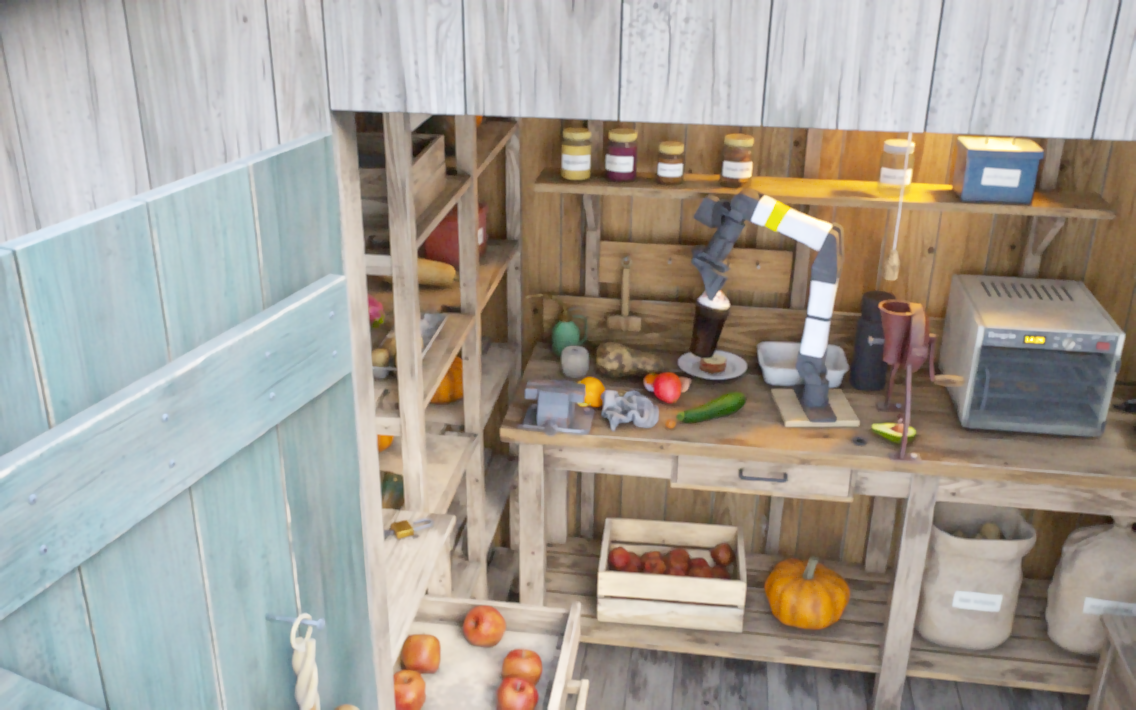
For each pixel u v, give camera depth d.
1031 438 2.711
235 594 1.006
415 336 2.050
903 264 3.050
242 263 0.936
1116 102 0.955
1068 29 0.938
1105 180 2.879
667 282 3.096
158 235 0.836
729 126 2.970
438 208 2.208
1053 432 2.705
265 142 1.089
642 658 3.288
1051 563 3.354
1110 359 2.629
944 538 2.853
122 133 1.108
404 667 2.060
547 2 0.995
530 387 2.667
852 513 3.389
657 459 2.762
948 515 3.007
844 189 2.838
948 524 3.016
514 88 1.031
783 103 0.998
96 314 0.791
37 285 0.738
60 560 0.772
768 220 2.673
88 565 0.825
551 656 2.091
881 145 2.930
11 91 1.112
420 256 2.948
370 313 2.449
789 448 2.658
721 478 2.755
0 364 0.720
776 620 3.096
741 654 2.971
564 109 1.031
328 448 1.113
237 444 0.940
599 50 1.005
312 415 1.075
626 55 1.002
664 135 3.007
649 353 3.167
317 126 1.074
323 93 1.060
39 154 1.131
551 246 3.187
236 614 1.012
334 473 1.132
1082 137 0.971
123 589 0.865
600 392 2.843
